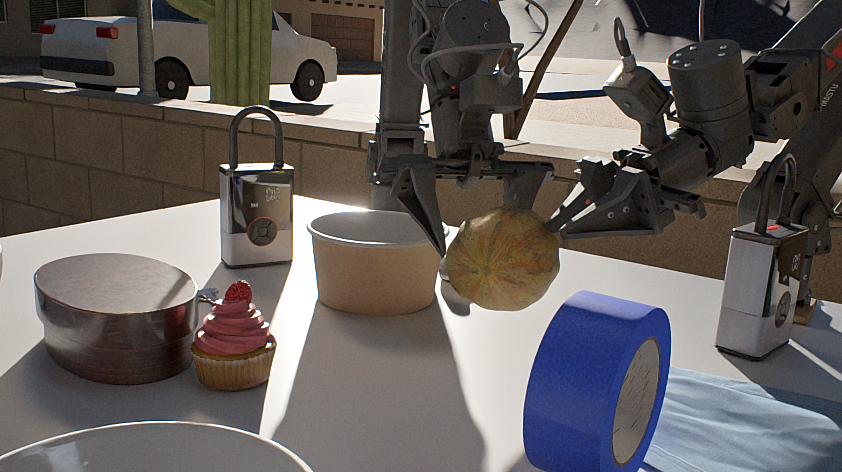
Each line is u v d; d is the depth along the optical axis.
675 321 0.781
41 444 0.419
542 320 0.764
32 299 0.751
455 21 0.673
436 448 0.511
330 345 0.675
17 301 0.743
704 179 0.689
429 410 0.564
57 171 2.831
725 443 0.526
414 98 1.023
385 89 1.015
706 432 0.539
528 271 0.613
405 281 0.747
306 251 0.969
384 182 1.088
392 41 0.991
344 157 2.057
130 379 0.578
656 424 0.508
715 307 0.832
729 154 0.685
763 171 0.803
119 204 2.654
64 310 0.574
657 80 0.644
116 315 0.559
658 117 0.654
